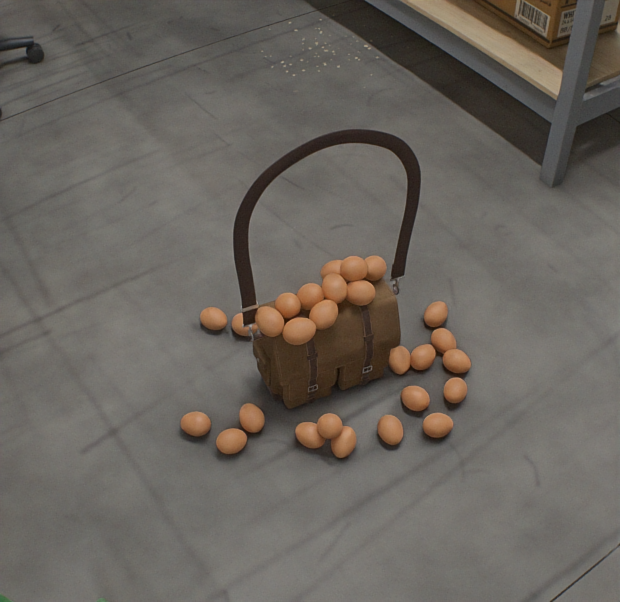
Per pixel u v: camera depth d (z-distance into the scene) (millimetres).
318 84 2355
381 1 2323
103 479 1486
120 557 1383
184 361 1675
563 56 2040
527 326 1753
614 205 2030
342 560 1391
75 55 2467
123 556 1384
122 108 2267
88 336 1713
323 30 2570
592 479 1499
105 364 1665
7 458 1507
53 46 2508
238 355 1688
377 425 1580
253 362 1677
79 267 1848
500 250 1907
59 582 1345
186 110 2260
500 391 1637
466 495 1478
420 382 1650
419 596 1346
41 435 1546
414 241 1921
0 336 1708
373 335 1540
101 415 1581
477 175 2090
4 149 2144
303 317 1499
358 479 1500
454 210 1997
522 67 1991
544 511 1455
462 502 1469
